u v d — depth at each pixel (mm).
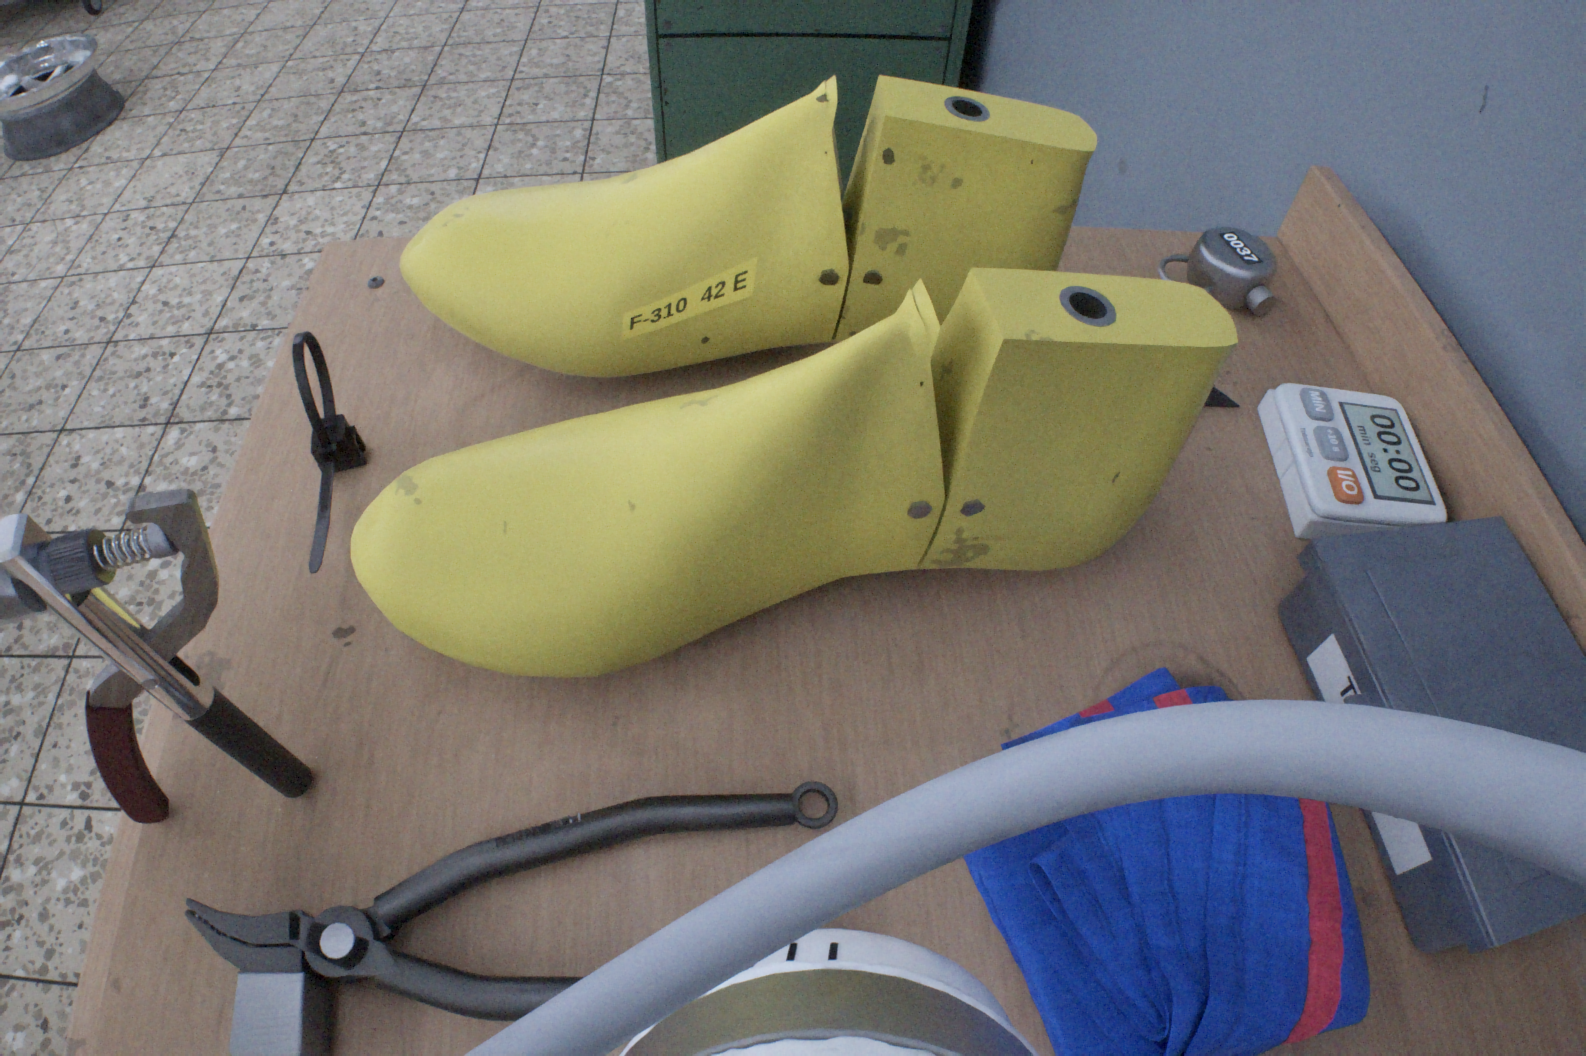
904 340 243
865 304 352
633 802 268
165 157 2055
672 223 334
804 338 367
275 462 352
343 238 1846
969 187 323
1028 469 272
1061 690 308
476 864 250
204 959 239
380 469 352
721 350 365
